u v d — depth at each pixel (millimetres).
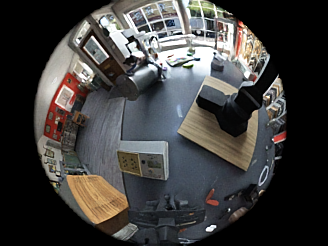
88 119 2292
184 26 787
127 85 259
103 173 1207
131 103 452
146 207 83
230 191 123
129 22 714
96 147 1561
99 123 1862
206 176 204
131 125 388
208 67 400
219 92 243
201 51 517
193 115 298
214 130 249
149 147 245
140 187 251
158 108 378
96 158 1428
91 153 1556
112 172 1168
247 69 593
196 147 263
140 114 397
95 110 2278
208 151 241
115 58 1269
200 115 289
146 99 426
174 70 466
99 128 1778
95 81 2157
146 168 223
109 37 678
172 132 314
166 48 1574
